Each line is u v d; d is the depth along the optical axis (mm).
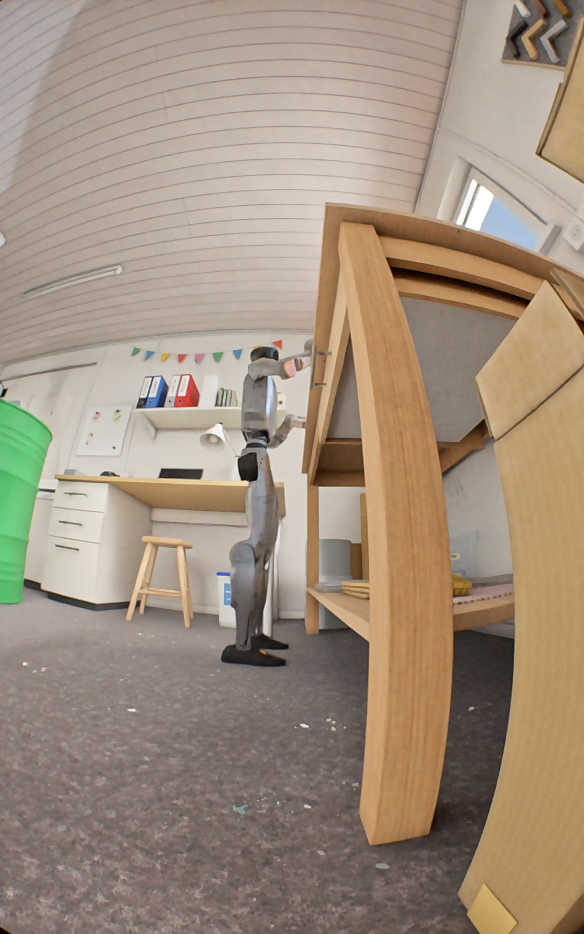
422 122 907
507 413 149
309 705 507
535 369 121
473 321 495
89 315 2345
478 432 1038
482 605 290
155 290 2209
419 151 1102
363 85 741
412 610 214
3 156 641
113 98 641
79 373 2600
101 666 561
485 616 262
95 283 2012
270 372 1072
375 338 315
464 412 819
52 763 164
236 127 1021
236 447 2308
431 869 75
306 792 222
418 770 158
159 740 307
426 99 751
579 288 90
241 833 144
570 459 102
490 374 163
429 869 75
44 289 1877
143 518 1893
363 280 357
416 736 172
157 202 1454
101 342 2730
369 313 331
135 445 2302
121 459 2255
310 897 63
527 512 132
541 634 104
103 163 1056
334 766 280
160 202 1454
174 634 1106
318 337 732
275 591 1845
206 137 1061
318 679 677
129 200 1382
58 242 1524
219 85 735
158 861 82
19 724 205
